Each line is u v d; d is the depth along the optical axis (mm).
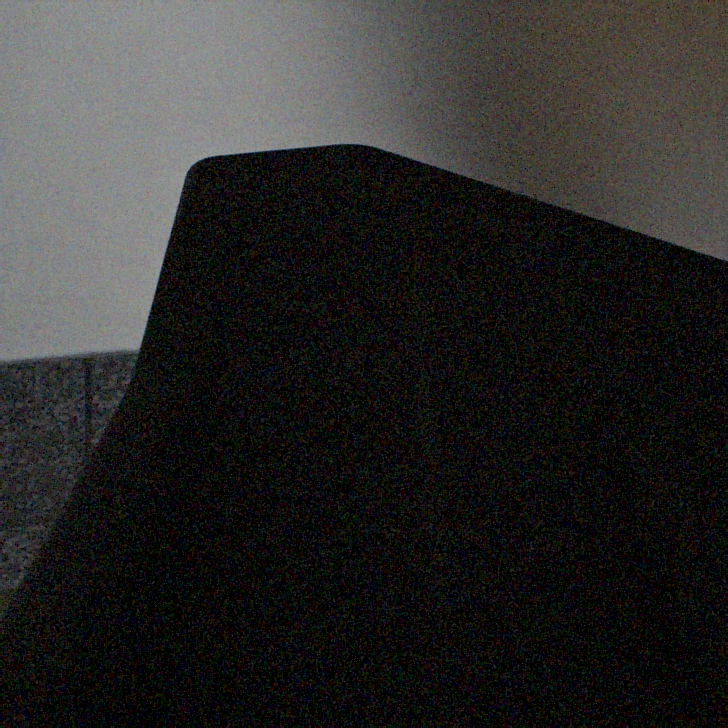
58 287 262
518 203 83
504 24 257
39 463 1440
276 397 71
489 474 65
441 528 62
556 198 284
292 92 252
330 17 246
